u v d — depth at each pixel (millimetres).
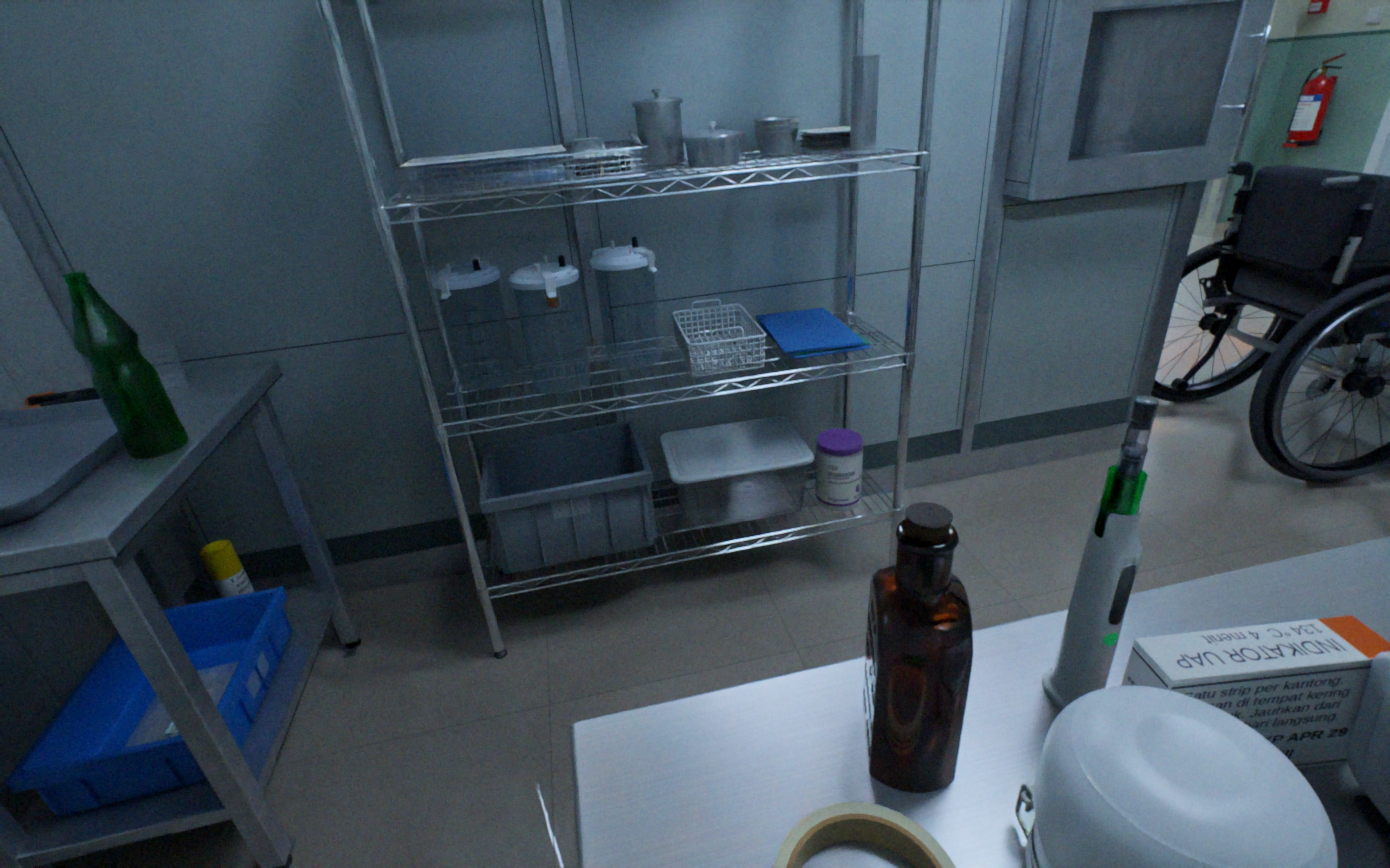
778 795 397
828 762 414
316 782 1423
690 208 1718
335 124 1478
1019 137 1776
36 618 1325
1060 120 1691
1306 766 389
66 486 1003
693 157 1399
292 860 1279
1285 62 4434
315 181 1516
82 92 1367
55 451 1133
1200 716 299
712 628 1743
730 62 1593
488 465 1696
